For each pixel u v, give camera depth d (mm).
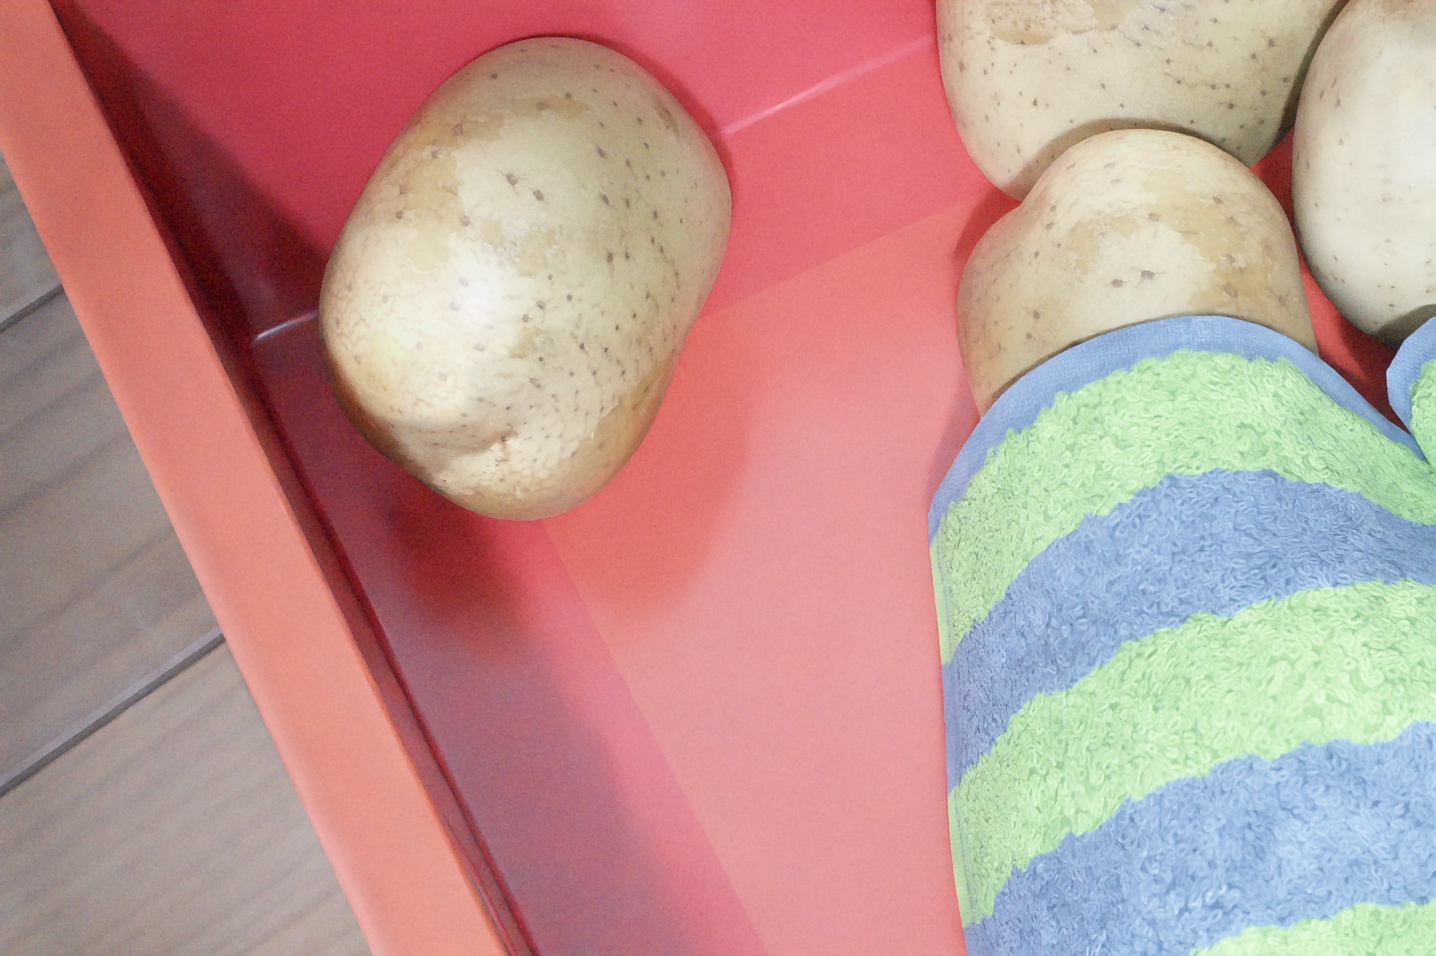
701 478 610
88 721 593
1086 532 530
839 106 645
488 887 510
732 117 642
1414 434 555
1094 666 519
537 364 556
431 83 590
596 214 556
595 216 556
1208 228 546
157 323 484
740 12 617
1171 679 507
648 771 584
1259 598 505
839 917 572
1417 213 558
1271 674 498
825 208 636
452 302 547
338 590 504
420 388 555
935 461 612
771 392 618
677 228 572
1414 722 496
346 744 454
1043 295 550
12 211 641
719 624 597
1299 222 578
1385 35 561
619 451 582
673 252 571
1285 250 557
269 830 584
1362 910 497
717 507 608
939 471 611
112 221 492
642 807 581
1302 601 503
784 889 575
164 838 583
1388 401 617
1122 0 579
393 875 446
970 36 596
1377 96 557
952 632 570
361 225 557
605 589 600
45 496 613
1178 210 546
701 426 615
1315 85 571
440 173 551
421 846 448
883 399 618
